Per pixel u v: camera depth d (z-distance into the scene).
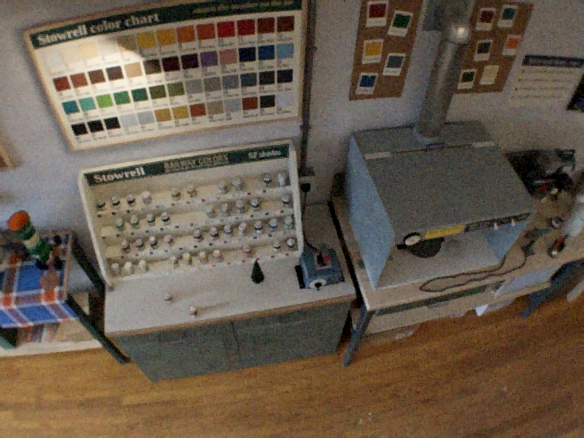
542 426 2.101
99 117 1.398
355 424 2.167
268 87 1.462
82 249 1.976
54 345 2.091
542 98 1.763
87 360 2.328
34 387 2.187
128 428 2.100
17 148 1.414
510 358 2.386
